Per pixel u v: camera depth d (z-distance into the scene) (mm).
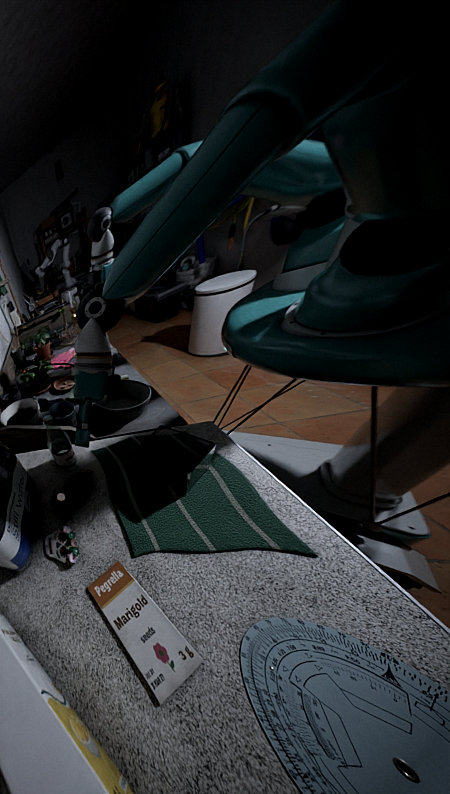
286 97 153
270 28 1274
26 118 2299
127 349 2296
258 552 247
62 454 423
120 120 2981
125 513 343
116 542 320
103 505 372
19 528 336
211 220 206
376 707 160
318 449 789
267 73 155
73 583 306
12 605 320
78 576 310
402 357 307
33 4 1347
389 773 143
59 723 185
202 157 186
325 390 1057
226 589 237
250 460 321
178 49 1863
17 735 190
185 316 2261
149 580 272
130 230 3486
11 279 2507
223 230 1962
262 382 1251
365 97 171
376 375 332
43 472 495
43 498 440
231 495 298
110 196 3495
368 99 176
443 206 218
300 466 733
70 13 1518
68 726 186
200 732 184
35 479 490
